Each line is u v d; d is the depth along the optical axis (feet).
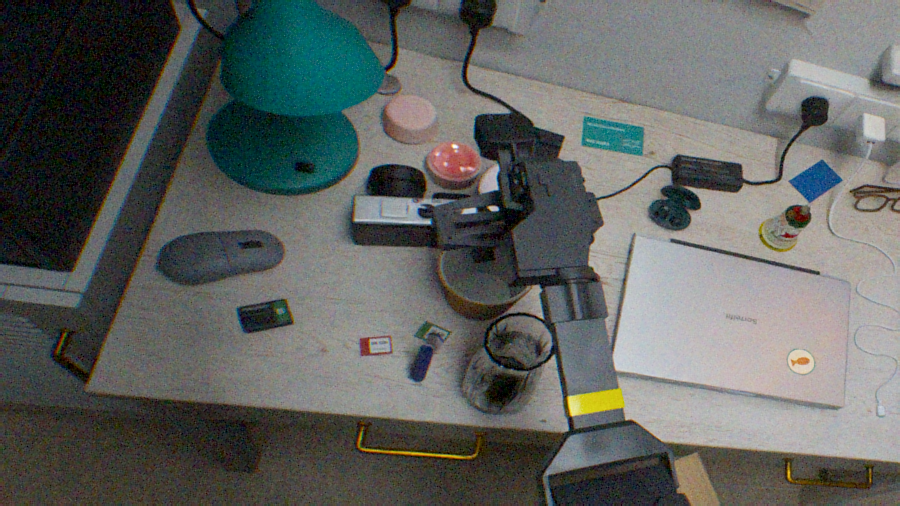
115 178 2.994
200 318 2.931
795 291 3.895
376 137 3.445
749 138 4.237
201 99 3.527
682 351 3.544
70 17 2.492
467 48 3.671
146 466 4.671
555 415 3.301
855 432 3.823
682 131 4.085
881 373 4.007
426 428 3.330
